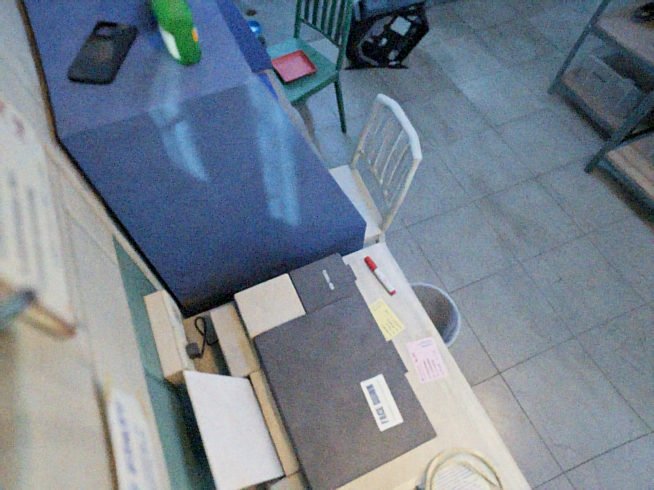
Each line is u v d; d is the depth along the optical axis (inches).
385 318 47.09
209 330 46.53
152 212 35.40
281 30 120.53
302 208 44.01
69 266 21.98
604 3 89.21
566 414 71.33
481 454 40.28
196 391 30.84
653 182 86.08
